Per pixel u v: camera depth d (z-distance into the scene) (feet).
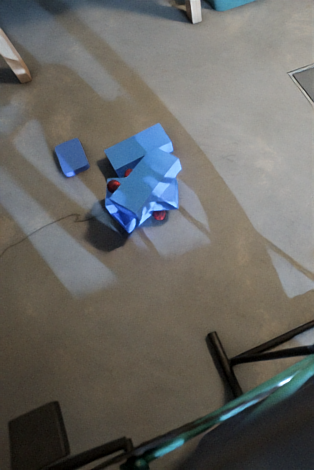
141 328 2.830
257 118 3.632
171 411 2.572
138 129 3.663
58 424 1.762
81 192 3.388
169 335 2.795
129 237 3.165
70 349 2.794
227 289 2.918
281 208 3.196
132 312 2.887
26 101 3.929
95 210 3.298
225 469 0.386
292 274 2.939
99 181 3.428
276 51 4.017
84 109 3.822
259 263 2.995
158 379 2.667
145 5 4.503
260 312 2.827
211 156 3.473
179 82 3.901
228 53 4.046
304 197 3.228
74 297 2.967
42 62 4.177
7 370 2.752
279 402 0.439
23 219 3.304
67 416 2.594
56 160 3.562
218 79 3.886
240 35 4.162
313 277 2.919
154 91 3.868
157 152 2.969
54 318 2.903
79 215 3.282
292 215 3.161
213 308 2.861
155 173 2.890
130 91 3.889
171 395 2.617
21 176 3.508
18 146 3.669
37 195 3.404
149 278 2.997
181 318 2.843
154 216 3.137
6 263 3.130
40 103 3.902
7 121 3.823
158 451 1.690
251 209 3.209
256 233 3.109
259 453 0.390
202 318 2.834
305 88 3.768
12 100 3.949
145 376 2.681
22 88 4.018
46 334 2.853
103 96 3.883
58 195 3.389
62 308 2.934
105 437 2.524
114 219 3.248
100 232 3.202
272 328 2.771
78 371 2.722
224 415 1.572
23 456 1.713
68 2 4.607
